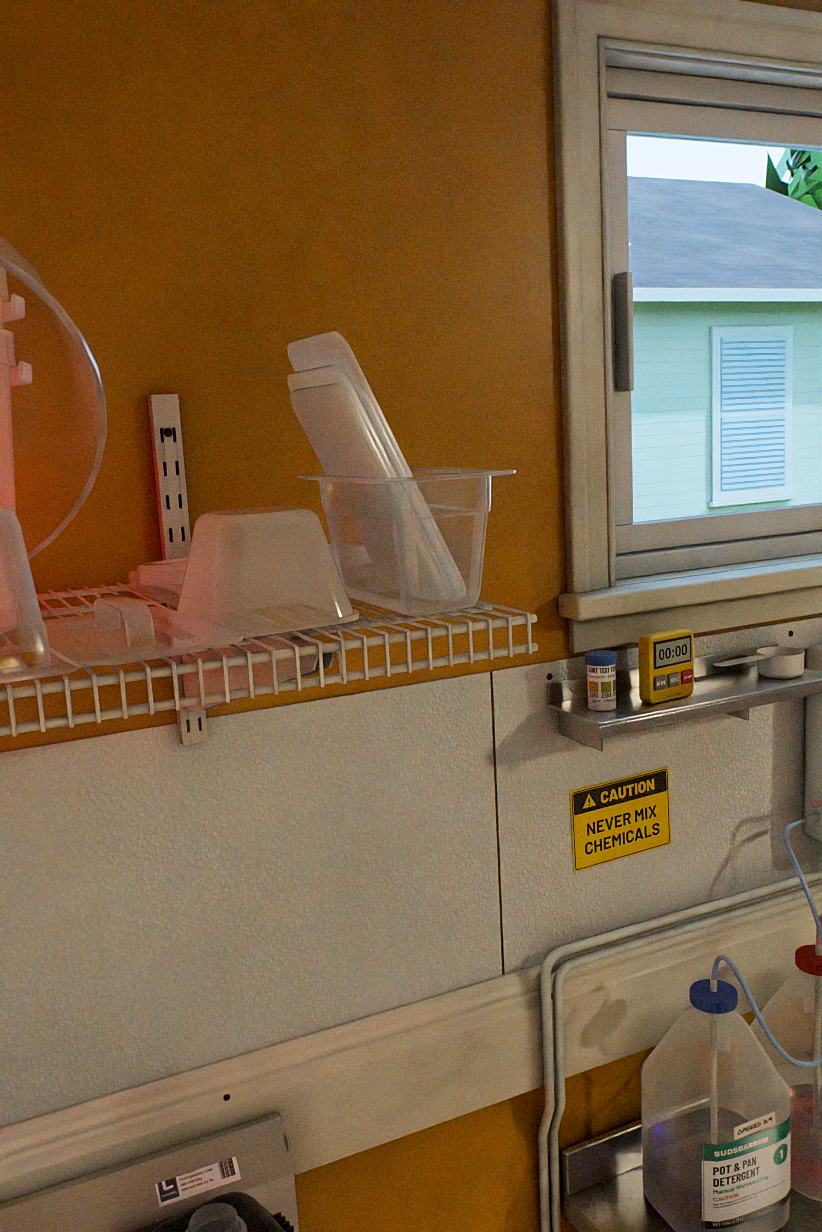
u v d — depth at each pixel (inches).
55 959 42.60
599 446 50.21
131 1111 44.35
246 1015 46.51
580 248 48.20
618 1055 55.17
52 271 39.33
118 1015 44.02
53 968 42.61
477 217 46.39
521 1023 52.21
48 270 39.27
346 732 46.79
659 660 49.75
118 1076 44.37
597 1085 55.81
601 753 52.94
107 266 40.13
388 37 43.63
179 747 43.65
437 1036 50.27
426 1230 52.31
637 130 51.44
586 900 53.74
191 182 41.04
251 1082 46.50
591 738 49.18
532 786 51.41
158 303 41.11
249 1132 45.82
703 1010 50.98
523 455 48.93
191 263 41.44
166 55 40.05
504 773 50.63
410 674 47.91
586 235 48.37
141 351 41.07
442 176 45.44
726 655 55.38
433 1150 51.86
